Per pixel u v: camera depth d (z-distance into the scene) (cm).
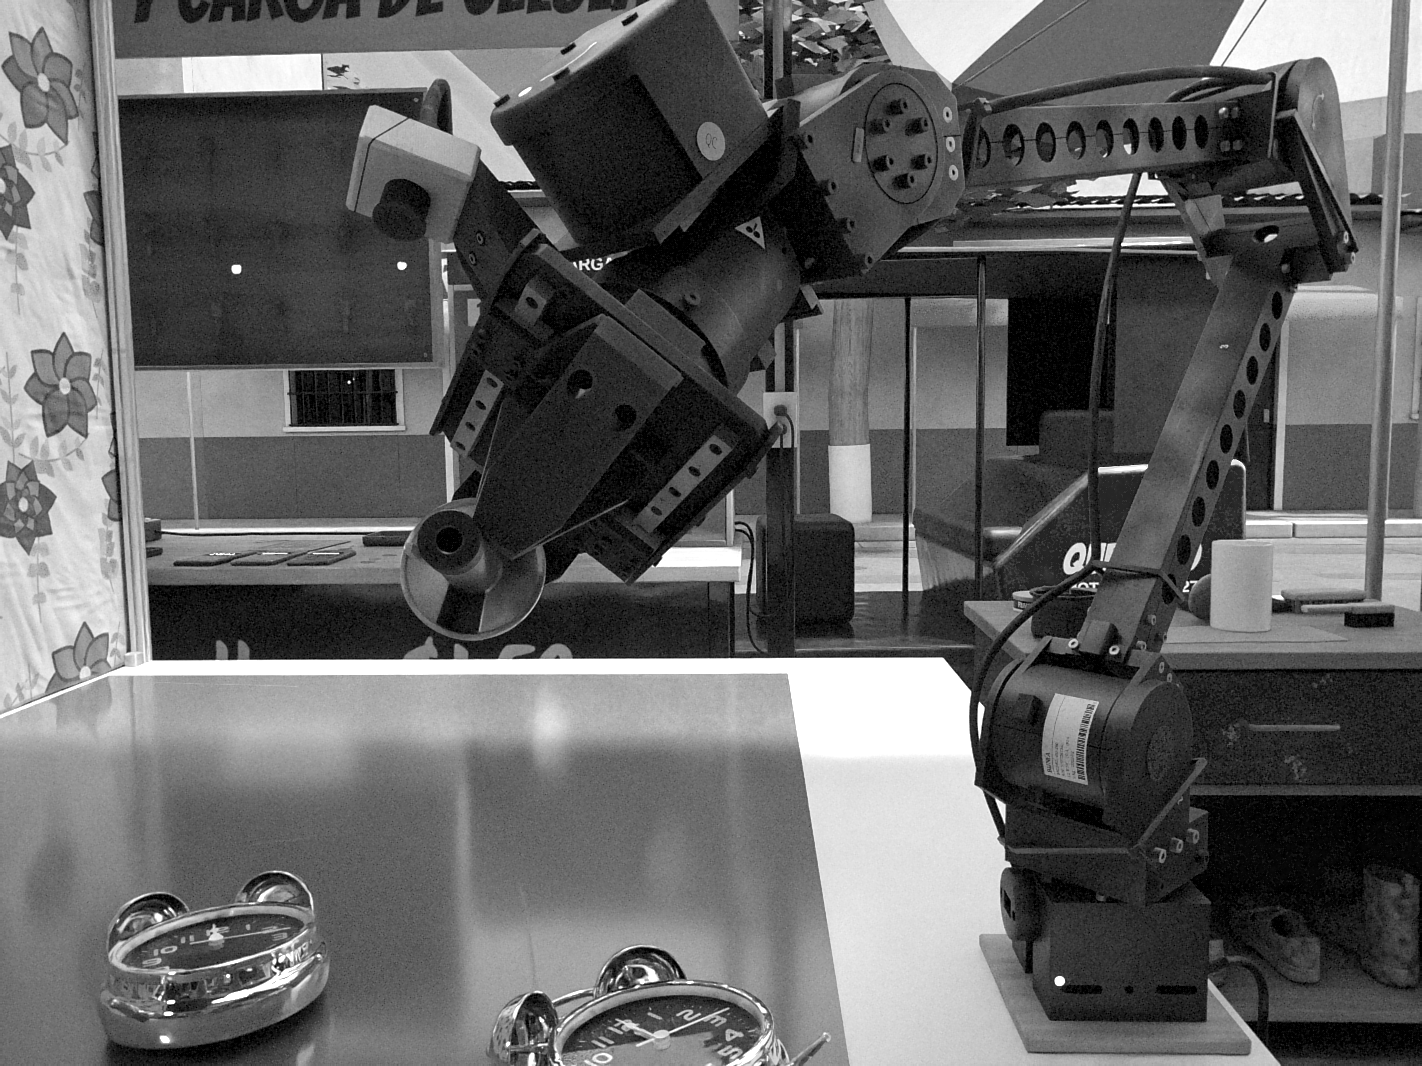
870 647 370.9
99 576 145.8
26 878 78.9
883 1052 56.3
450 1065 55.1
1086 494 365.2
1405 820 208.4
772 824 87.8
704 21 33.6
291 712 124.3
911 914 72.1
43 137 135.2
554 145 32.8
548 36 222.3
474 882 77.3
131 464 150.0
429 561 26.8
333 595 183.0
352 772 102.3
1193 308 363.4
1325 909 211.6
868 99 37.9
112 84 146.3
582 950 67.1
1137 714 53.1
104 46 144.6
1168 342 364.2
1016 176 47.9
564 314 30.0
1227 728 177.8
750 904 73.2
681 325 30.0
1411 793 178.8
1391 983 190.3
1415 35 288.9
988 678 214.1
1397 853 211.1
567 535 36.4
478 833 86.6
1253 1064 54.9
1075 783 55.3
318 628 183.6
